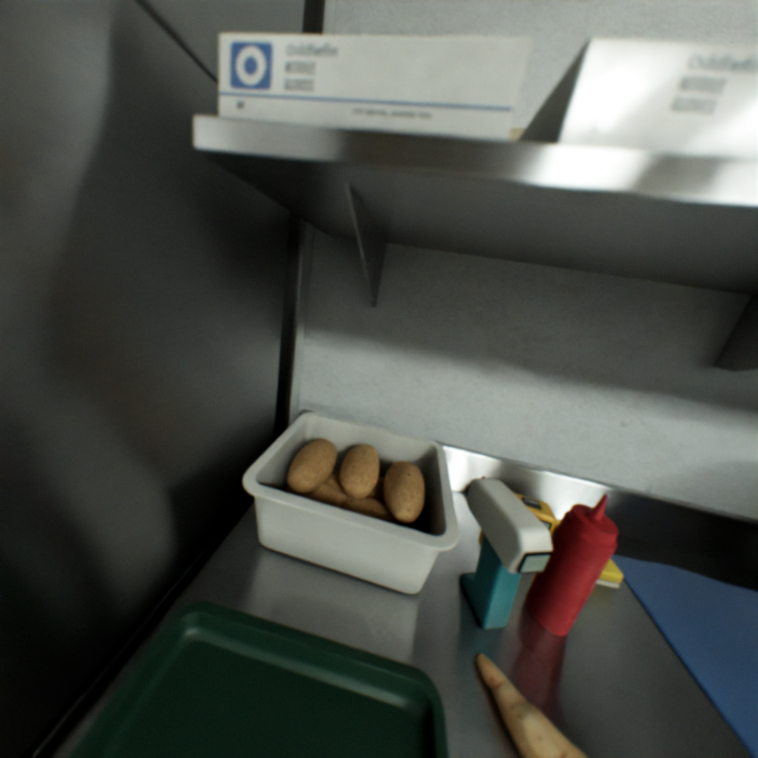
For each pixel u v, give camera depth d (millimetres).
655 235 236
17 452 184
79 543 236
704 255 269
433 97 191
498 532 319
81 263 197
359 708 255
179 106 244
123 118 204
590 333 486
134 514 284
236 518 499
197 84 256
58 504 214
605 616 374
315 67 202
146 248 241
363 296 548
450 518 348
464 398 560
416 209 276
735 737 279
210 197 297
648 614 387
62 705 250
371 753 232
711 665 337
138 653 268
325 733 238
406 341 554
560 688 294
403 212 294
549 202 205
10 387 174
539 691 289
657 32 378
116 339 231
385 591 360
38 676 225
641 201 179
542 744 231
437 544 309
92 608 260
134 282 236
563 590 328
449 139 182
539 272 478
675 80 165
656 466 520
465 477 558
